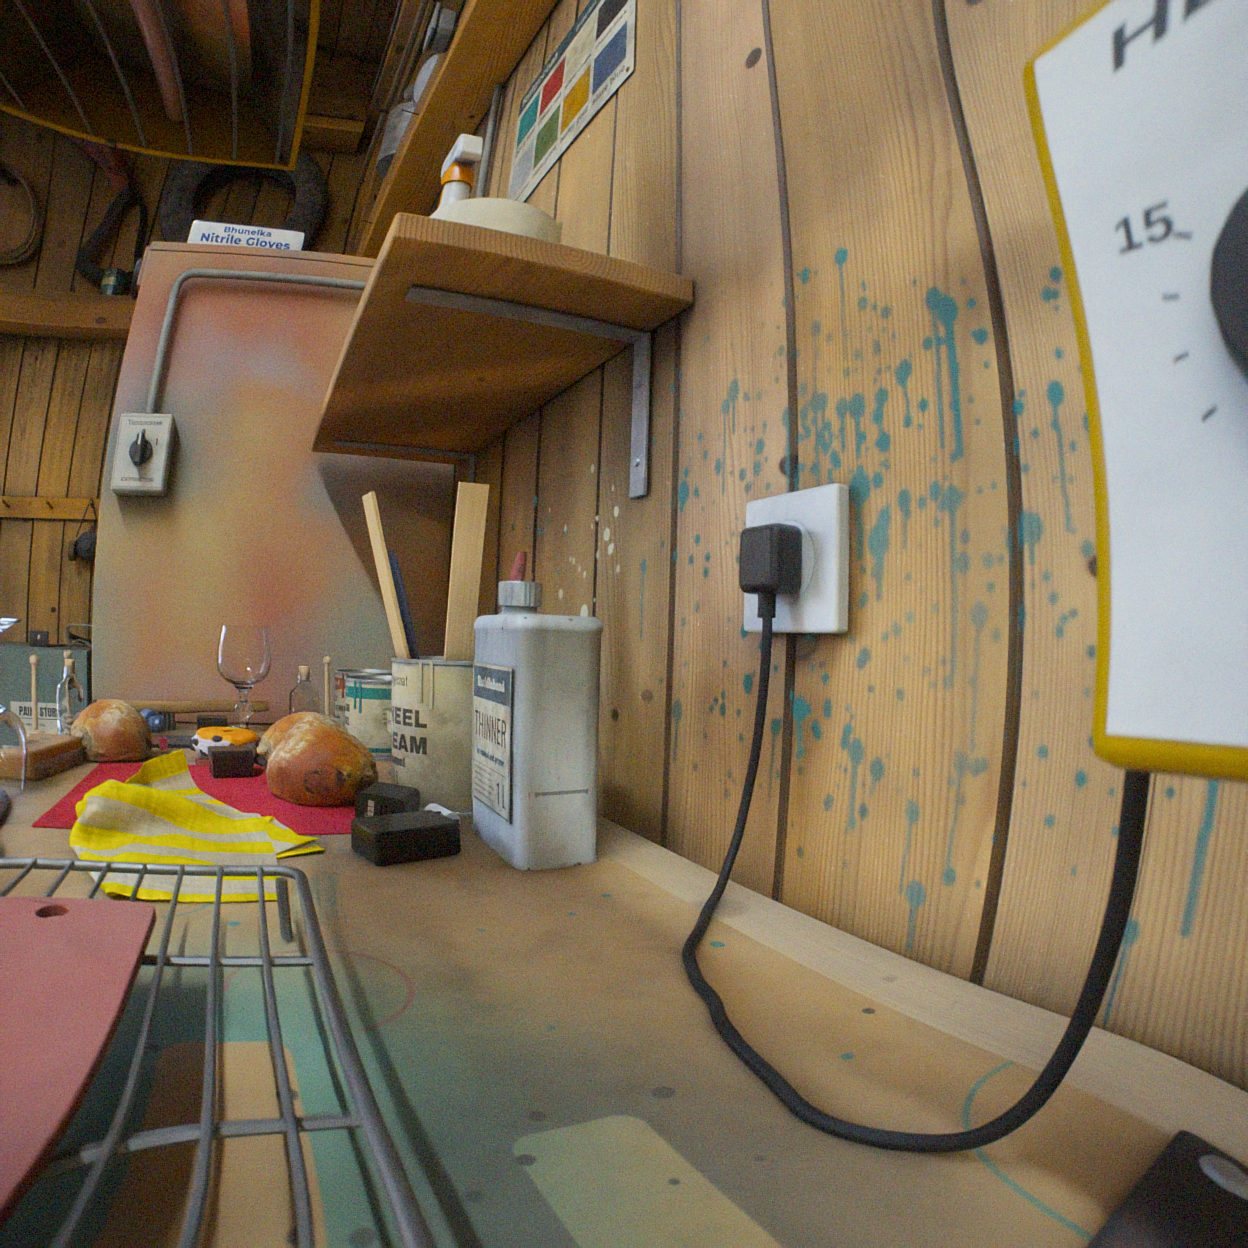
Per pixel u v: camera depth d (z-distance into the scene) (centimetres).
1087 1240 12.5
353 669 98.7
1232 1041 18.9
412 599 112.4
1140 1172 14.2
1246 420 6.9
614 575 64.9
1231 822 20.0
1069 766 27.2
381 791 52.6
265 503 101.0
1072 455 27.3
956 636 33.3
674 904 39.8
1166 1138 15.2
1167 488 8.1
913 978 28.9
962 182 30.9
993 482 31.3
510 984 28.8
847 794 39.3
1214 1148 14.2
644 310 55.3
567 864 46.2
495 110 112.8
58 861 25.3
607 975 30.3
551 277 49.6
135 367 89.1
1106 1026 23.1
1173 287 7.6
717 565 51.2
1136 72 7.8
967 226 31.2
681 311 56.1
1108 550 9.1
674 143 57.3
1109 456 9.0
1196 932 20.5
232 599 98.8
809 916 38.0
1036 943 27.4
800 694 43.3
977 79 28.8
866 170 37.2
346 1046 16.5
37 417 201.8
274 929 31.3
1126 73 7.9
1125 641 8.8
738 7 47.7
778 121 44.6
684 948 32.5
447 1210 14.0
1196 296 7.3
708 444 52.5
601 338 61.4
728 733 49.5
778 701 45.0
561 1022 25.7
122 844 36.7
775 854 44.5
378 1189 14.4
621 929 35.8
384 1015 24.8
